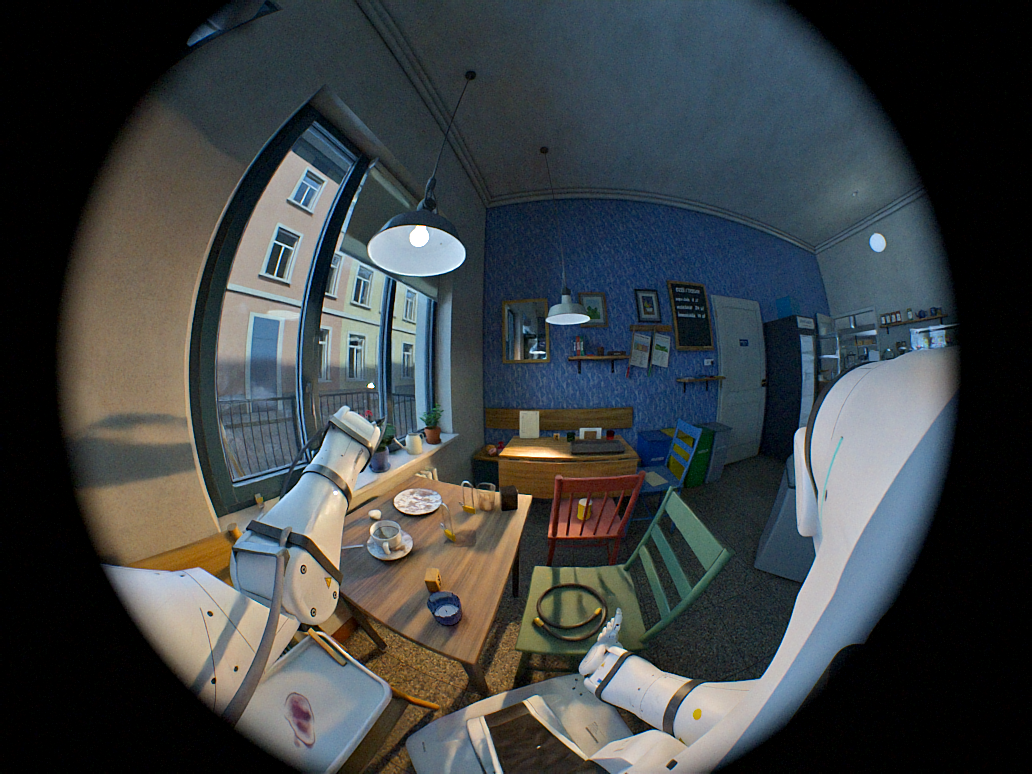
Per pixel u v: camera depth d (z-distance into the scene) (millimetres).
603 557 950
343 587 214
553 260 2244
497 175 1951
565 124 1156
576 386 2147
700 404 1769
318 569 84
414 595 265
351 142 550
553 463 1190
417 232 537
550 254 2254
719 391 1689
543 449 1369
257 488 305
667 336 1878
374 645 262
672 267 1892
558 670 207
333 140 445
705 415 1740
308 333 620
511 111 1050
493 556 440
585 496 1129
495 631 481
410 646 321
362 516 518
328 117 334
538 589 492
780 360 1189
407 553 405
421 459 1133
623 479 684
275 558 56
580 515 934
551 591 475
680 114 627
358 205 760
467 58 484
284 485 162
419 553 417
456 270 1744
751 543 455
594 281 2131
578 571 559
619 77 520
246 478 286
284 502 117
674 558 315
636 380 1993
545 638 274
